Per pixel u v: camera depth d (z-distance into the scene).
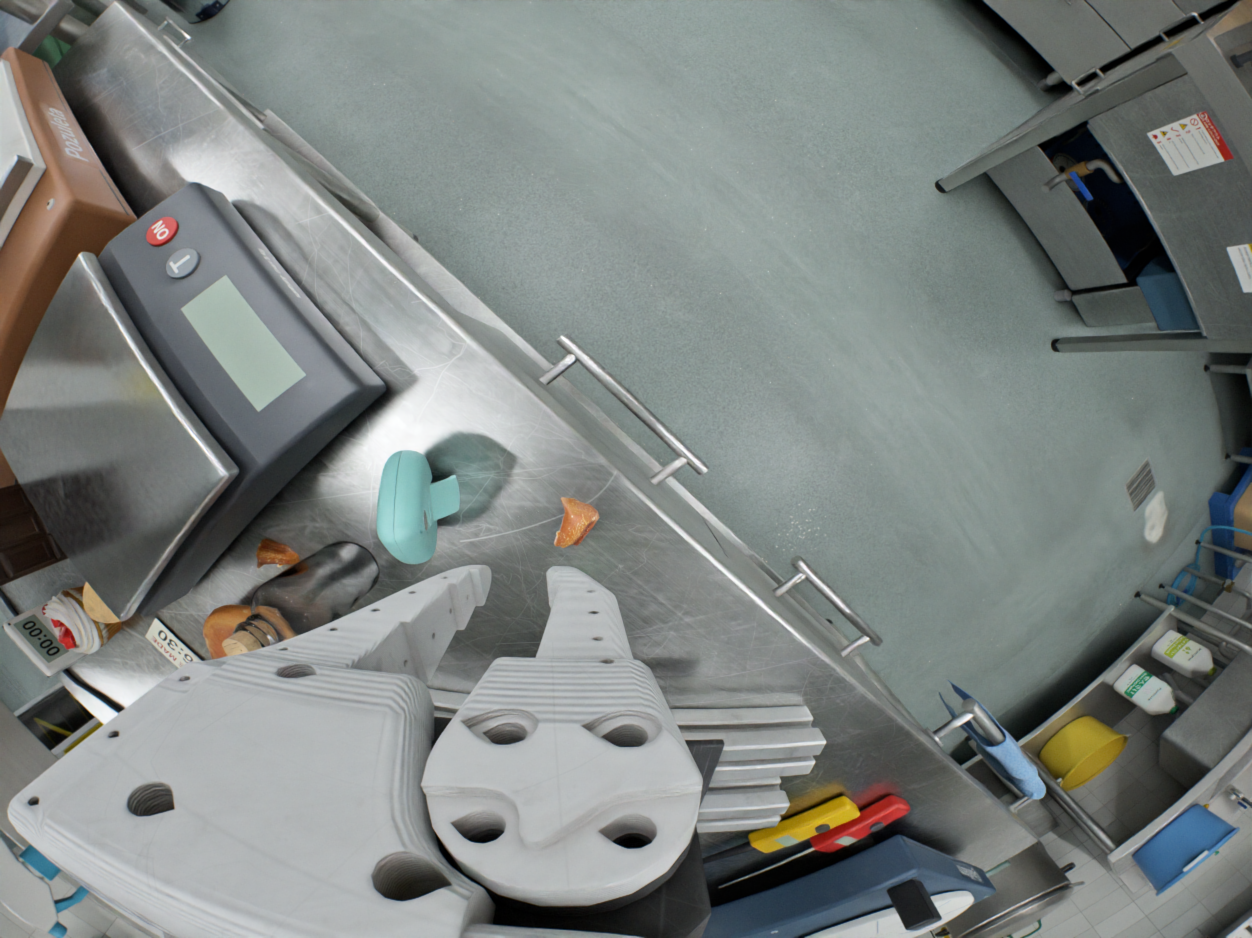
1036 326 1.032
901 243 0.983
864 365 1.052
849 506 1.133
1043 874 0.730
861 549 1.162
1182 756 0.680
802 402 1.070
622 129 0.911
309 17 0.757
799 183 0.948
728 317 1.022
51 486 0.154
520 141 0.911
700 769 0.219
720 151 0.928
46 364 0.139
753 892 0.342
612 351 1.035
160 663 0.255
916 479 1.122
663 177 0.943
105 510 0.158
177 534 0.162
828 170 0.939
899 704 0.798
